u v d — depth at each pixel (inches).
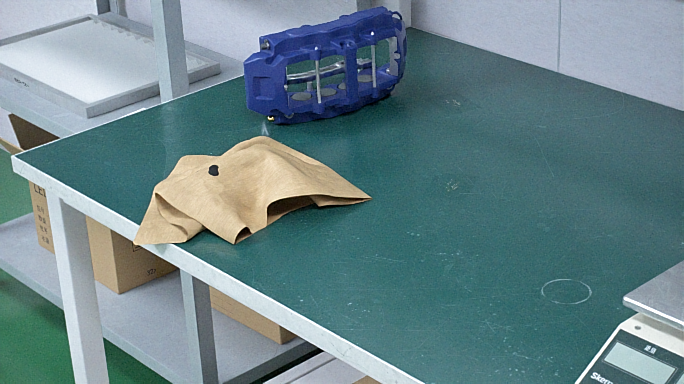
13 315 121.20
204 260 66.96
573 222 68.75
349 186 72.99
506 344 58.99
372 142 78.64
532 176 73.69
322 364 99.23
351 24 80.58
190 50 115.68
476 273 64.60
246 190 71.37
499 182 73.21
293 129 80.84
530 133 78.76
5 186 145.24
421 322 60.91
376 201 71.86
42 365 113.71
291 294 63.64
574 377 56.53
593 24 84.81
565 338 59.21
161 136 80.80
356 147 78.12
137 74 109.59
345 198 72.11
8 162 150.75
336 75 88.34
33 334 118.17
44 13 137.66
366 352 58.92
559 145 77.10
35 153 79.43
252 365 102.22
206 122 82.38
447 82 86.38
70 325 83.66
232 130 81.12
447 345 59.14
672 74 81.53
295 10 106.80
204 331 97.18
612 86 85.30
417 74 87.84
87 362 84.17
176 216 71.05
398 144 78.23
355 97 81.19
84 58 113.36
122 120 83.26
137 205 72.73
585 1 84.69
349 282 64.39
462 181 73.53
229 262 66.66
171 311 109.78
